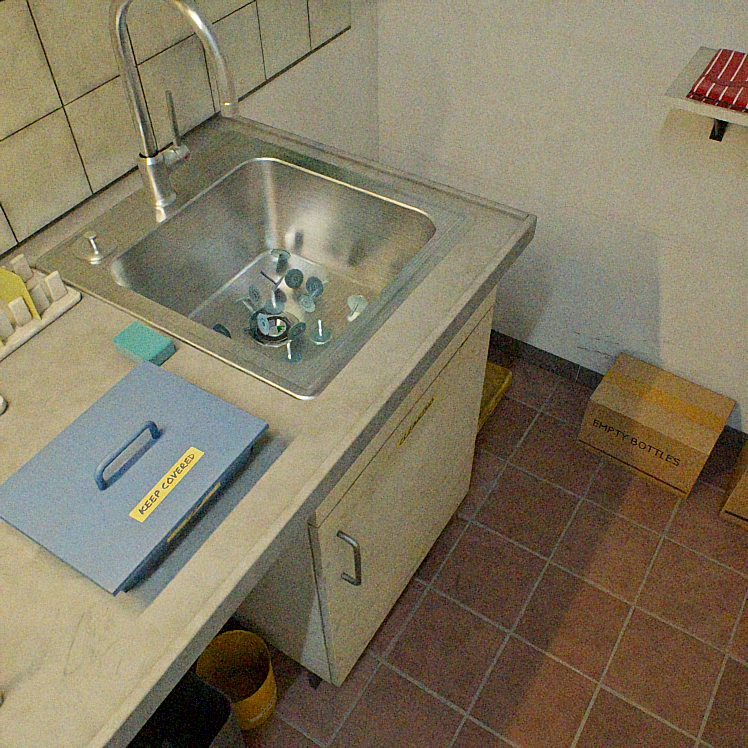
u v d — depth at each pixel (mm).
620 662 1609
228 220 1326
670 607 1690
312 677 1531
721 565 1759
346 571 1225
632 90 1534
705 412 1823
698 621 1667
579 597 1711
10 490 793
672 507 1866
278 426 912
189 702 1358
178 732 1523
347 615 1330
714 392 1868
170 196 1226
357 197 1258
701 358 1860
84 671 715
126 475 803
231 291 1369
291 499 841
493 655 1625
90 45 1117
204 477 800
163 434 840
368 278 1360
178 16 1238
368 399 939
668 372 1915
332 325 1304
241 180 1318
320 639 1342
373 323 1026
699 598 1703
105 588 716
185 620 748
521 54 1616
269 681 1464
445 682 1588
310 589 1206
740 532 1816
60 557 739
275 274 1399
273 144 1342
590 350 2045
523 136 1740
